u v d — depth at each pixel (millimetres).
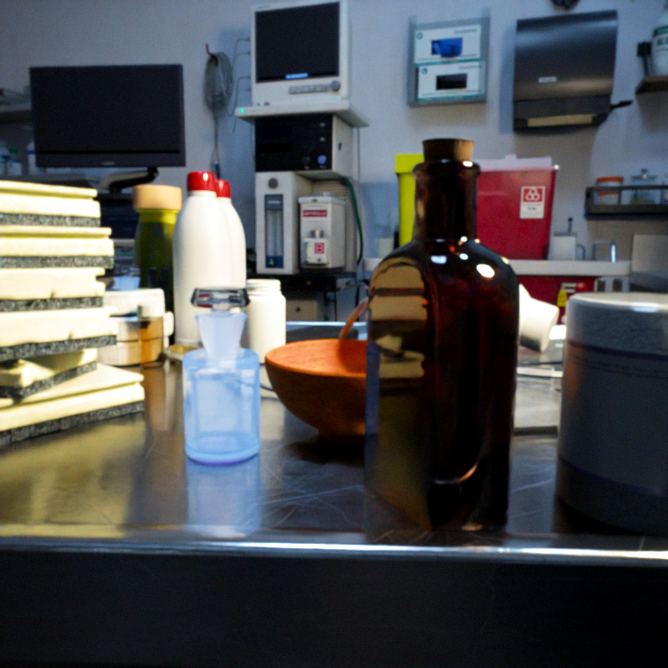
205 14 2373
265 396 478
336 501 283
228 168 2439
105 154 1933
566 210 2076
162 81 1880
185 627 217
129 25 2481
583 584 209
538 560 208
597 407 254
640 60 1943
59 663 224
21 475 311
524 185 1738
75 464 327
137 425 395
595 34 1769
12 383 357
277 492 293
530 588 209
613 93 1980
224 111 2408
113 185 2050
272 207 1933
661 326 234
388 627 214
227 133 2418
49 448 352
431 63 2068
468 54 2027
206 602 215
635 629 210
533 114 1860
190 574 213
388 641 215
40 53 2632
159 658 219
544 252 1756
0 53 2696
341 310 2381
